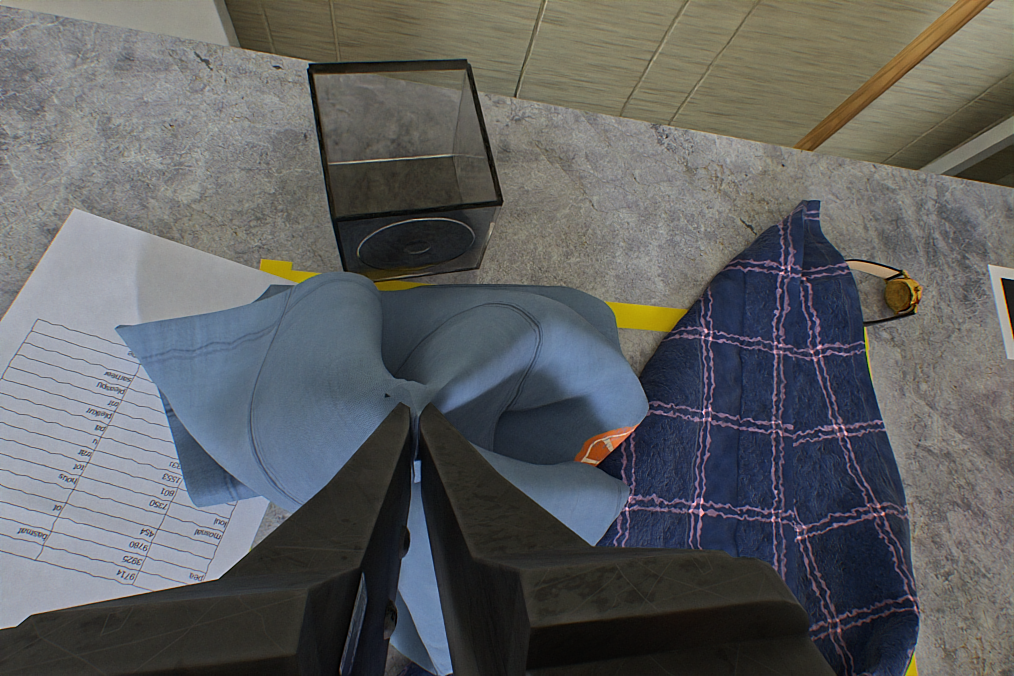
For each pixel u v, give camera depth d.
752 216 0.370
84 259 0.273
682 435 0.296
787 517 0.306
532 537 0.075
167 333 0.241
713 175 0.373
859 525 0.313
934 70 0.907
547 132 0.354
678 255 0.349
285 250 0.296
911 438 0.348
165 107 0.304
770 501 0.307
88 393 0.257
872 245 0.386
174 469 0.256
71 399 0.255
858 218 0.390
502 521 0.078
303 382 0.156
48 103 0.291
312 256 0.299
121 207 0.284
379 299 0.212
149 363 0.240
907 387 0.358
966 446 0.355
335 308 0.178
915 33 0.835
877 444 0.336
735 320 0.331
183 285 0.280
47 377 0.256
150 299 0.274
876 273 0.368
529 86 0.946
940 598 0.322
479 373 0.148
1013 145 1.098
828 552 0.310
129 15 0.658
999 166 1.167
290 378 0.165
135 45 0.311
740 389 0.322
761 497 0.307
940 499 0.340
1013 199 0.429
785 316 0.339
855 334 0.343
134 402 0.260
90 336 0.264
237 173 0.303
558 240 0.334
